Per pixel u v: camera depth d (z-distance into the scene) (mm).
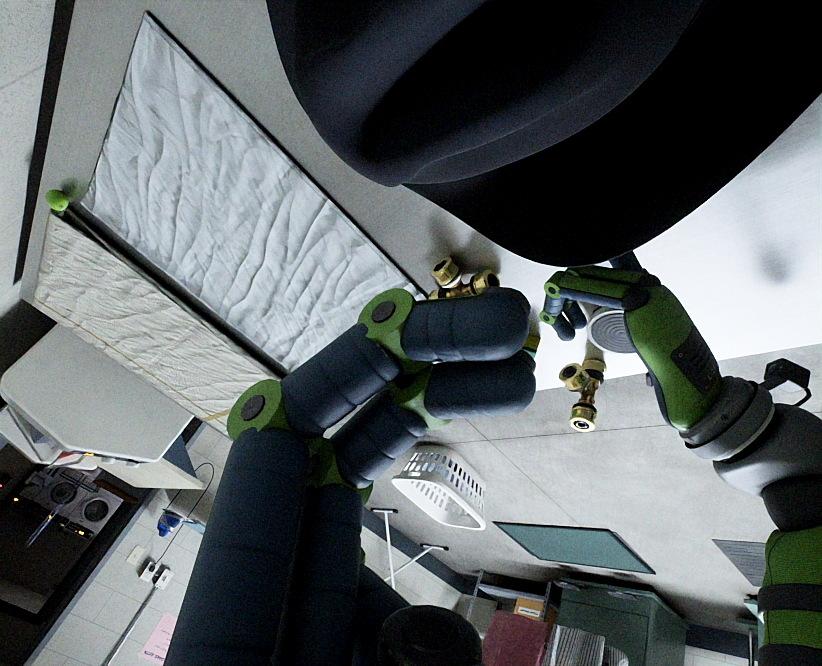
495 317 91
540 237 354
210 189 551
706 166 283
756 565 2519
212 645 77
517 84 183
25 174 699
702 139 280
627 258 366
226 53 413
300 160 472
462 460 2902
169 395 1232
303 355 779
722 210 354
